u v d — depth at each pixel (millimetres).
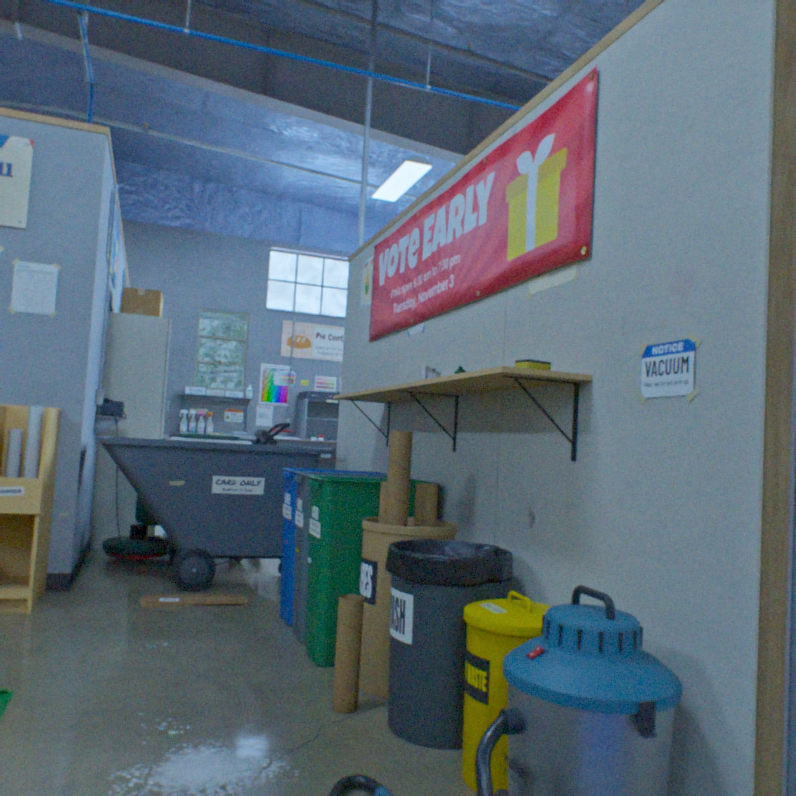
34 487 3477
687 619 1686
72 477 4001
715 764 1575
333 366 10283
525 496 2442
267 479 4303
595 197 2177
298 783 1917
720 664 1582
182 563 4122
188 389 9374
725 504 1602
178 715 2328
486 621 1920
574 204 2257
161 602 3769
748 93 1628
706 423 1675
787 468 1545
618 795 1457
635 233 1979
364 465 4261
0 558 3854
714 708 1589
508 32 5711
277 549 4352
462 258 3056
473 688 1957
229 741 2154
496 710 1898
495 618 1923
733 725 1536
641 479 1879
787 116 1581
